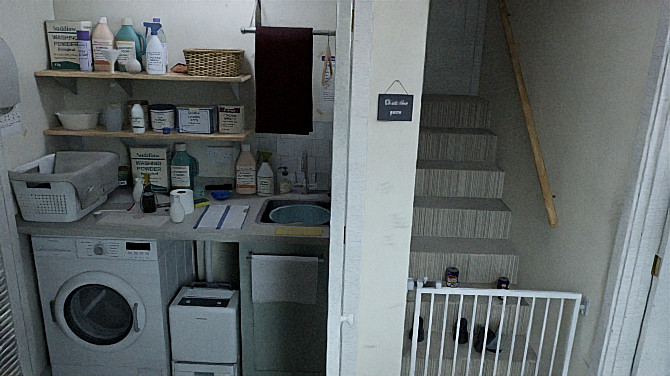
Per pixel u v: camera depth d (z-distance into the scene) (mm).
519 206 3013
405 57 1855
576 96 2317
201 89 2801
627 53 1908
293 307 2420
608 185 2011
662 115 1716
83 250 2393
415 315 2177
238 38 2719
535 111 2811
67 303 2448
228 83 2788
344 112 1208
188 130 2665
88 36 2545
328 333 1379
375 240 2062
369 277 2109
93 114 2685
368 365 2230
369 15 1803
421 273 2999
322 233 2319
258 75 2348
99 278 2390
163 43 2640
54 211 2326
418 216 3147
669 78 1681
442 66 3982
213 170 2931
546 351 2552
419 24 1822
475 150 3500
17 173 2242
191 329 2469
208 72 2560
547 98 2650
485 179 3314
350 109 1900
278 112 2393
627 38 1911
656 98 1706
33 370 2325
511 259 2961
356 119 1909
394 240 2060
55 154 2636
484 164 3451
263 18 2688
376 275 2106
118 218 2399
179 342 2492
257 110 2393
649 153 1754
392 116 1908
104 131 2656
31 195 2357
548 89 2641
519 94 2843
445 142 3489
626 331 1938
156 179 2806
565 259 2373
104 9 2692
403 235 2053
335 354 1397
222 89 2798
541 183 2490
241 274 2368
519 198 3017
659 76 1687
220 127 2714
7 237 2069
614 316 1935
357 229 2034
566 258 2363
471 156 3513
